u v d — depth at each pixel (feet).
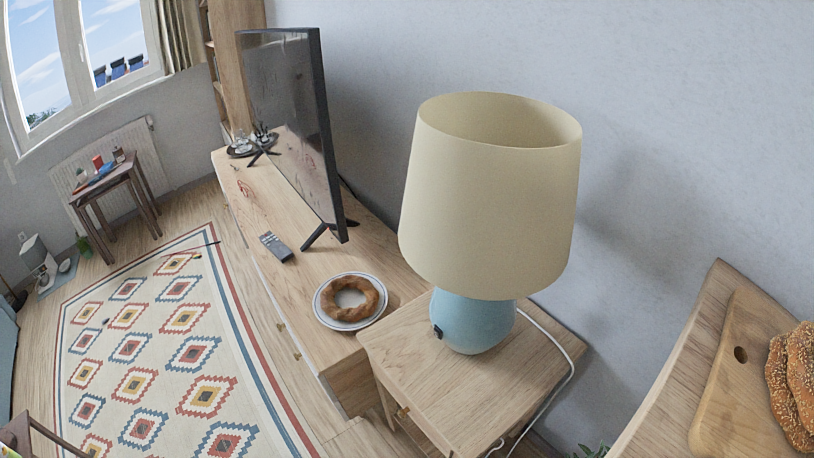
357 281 2.717
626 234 1.559
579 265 1.905
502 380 1.863
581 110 1.473
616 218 1.573
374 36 2.488
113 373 3.313
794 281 0.839
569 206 1.175
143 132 5.438
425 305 2.297
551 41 1.406
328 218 2.946
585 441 2.512
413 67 2.306
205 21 5.237
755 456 0.463
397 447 3.206
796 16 0.449
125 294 4.510
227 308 4.519
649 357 1.685
